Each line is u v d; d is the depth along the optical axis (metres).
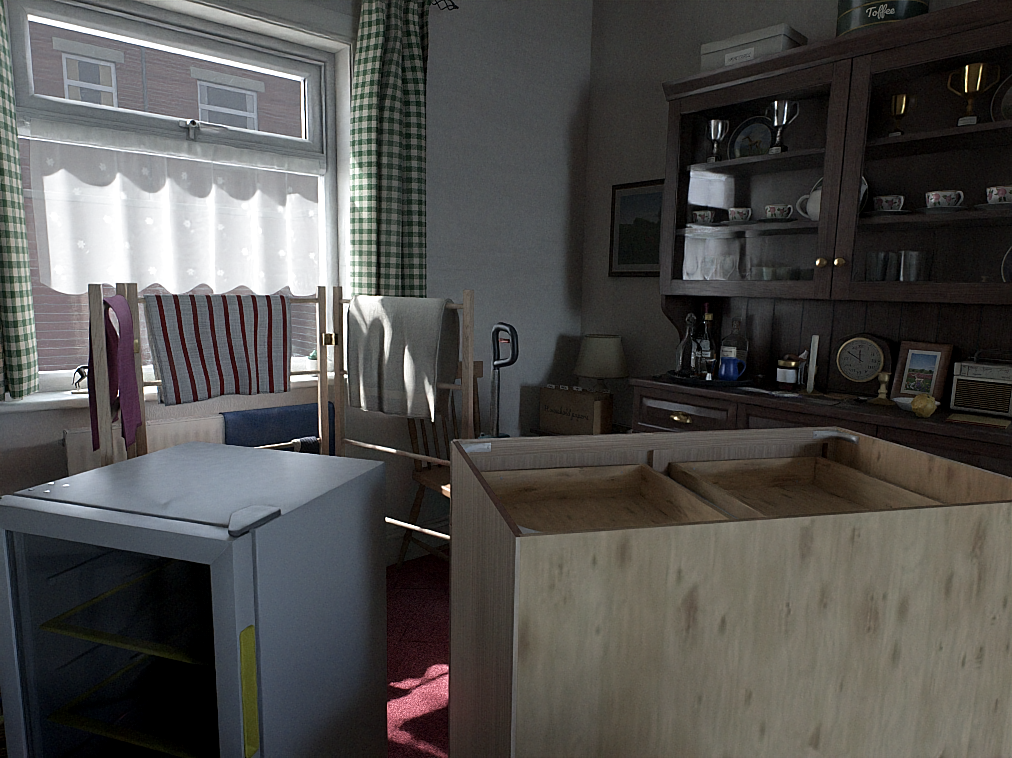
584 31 3.227
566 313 3.394
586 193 3.368
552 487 1.513
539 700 0.940
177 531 0.946
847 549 1.027
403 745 1.755
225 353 2.051
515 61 2.978
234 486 1.158
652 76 3.010
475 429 2.919
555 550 0.910
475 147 2.896
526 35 2.999
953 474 1.346
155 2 2.118
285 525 1.029
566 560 0.916
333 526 1.164
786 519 0.992
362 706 1.311
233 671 0.946
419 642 2.262
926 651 1.097
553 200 3.236
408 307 2.043
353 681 1.269
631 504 1.499
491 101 2.920
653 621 0.964
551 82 3.131
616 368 3.074
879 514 1.031
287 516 1.032
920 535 1.057
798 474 1.664
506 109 2.979
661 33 2.956
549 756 0.957
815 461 1.670
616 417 3.339
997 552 1.100
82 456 1.996
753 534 0.982
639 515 1.427
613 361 3.072
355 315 2.168
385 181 2.442
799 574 1.013
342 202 2.608
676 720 1.000
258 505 1.033
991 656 1.133
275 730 1.038
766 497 1.570
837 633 1.047
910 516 1.046
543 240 3.226
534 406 3.330
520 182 3.086
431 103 2.725
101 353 1.346
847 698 1.072
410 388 2.063
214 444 1.449
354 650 1.265
